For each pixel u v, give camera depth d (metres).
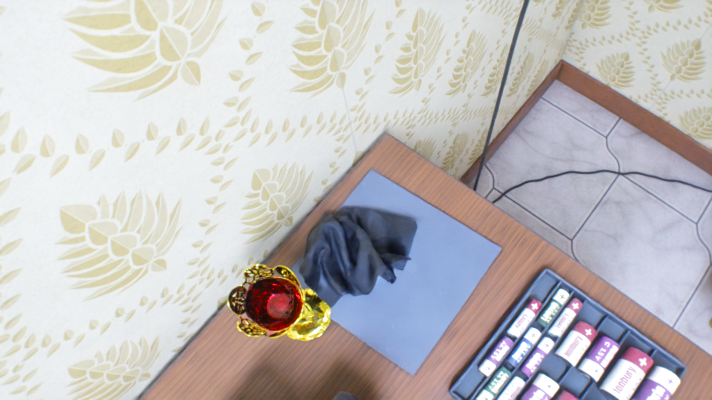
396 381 0.588
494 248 0.633
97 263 0.419
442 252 0.636
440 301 0.614
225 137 0.458
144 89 0.348
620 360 0.551
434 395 0.579
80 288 0.419
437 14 0.646
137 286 0.488
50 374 0.454
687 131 1.385
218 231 0.550
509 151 1.514
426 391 0.581
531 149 1.511
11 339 0.382
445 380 0.584
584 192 1.449
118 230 0.416
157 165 0.407
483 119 1.195
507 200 1.459
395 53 0.622
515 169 1.492
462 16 0.715
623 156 1.480
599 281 0.610
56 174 0.329
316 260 0.611
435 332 0.601
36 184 0.319
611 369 0.569
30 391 0.442
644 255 1.368
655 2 1.139
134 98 0.345
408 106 0.766
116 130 0.350
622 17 1.242
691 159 1.441
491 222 0.649
